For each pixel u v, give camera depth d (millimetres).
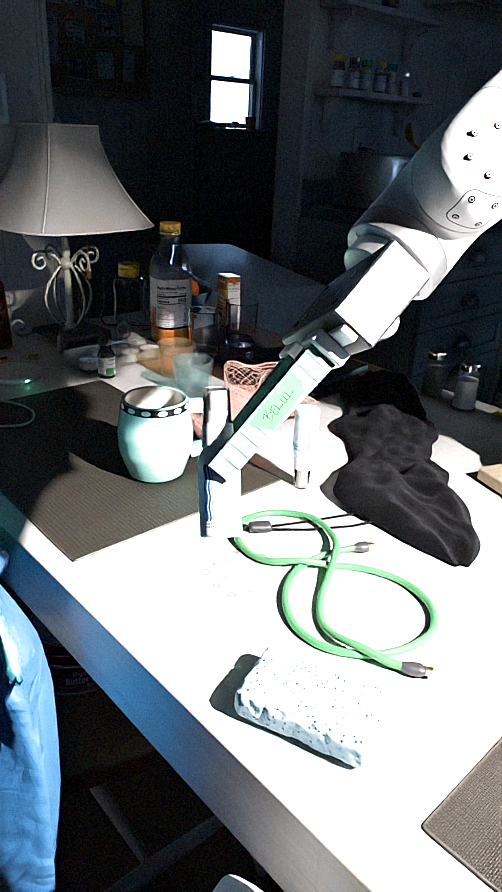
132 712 596
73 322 1358
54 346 1325
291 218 2491
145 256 2352
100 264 3333
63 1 2785
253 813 478
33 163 1163
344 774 467
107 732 853
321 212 2404
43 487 809
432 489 785
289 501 810
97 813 1231
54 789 598
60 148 1159
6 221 1164
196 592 643
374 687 504
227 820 511
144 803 1254
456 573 691
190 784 544
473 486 867
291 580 656
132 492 808
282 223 2531
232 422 500
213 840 1195
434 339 2318
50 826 577
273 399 449
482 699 537
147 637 583
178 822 1223
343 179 2343
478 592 663
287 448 945
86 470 855
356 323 429
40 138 1153
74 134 1172
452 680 553
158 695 546
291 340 528
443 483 783
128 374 1196
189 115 3384
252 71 5910
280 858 466
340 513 790
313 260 2490
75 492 802
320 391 1155
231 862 1160
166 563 683
